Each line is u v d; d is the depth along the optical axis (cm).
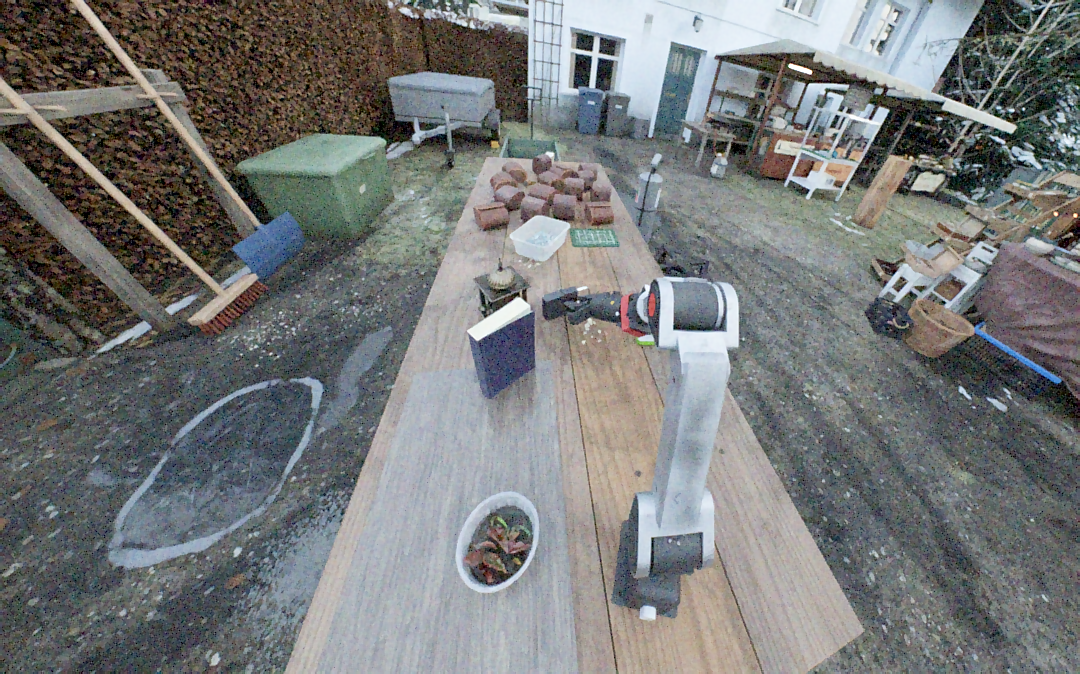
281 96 210.3
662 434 31.5
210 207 160.2
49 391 95.4
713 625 34.9
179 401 101.6
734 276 246.2
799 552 42.4
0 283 88.9
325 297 155.2
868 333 211.0
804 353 183.4
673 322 31.2
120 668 57.5
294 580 73.3
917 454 135.6
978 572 98.8
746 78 675.4
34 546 68.0
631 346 72.2
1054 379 167.4
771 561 41.1
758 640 34.2
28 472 78.4
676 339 30.0
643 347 72.6
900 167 372.1
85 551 69.3
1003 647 83.1
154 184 135.8
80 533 71.5
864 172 888.0
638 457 51.0
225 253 167.6
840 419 146.5
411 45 448.1
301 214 180.6
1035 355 177.5
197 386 107.0
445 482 42.7
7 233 96.3
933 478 126.6
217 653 61.8
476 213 103.1
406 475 42.4
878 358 189.9
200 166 138.0
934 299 270.6
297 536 80.4
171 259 142.7
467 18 489.3
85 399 95.8
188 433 94.5
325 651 28.2
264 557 75.6
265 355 122.6
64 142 88.3
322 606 30.7
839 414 149.0
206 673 59.4
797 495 113.7
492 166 158.5
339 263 179.0
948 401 167.1
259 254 149.9
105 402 96.4
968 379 186.0
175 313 130.0
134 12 128.4
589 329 74.5
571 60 578.5
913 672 77.0
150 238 133.5
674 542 30.7
